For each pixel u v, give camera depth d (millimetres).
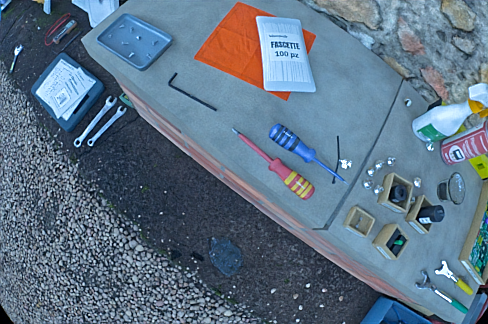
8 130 841
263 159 422
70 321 676
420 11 365
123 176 867
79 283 735
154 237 825
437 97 492
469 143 377
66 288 713
